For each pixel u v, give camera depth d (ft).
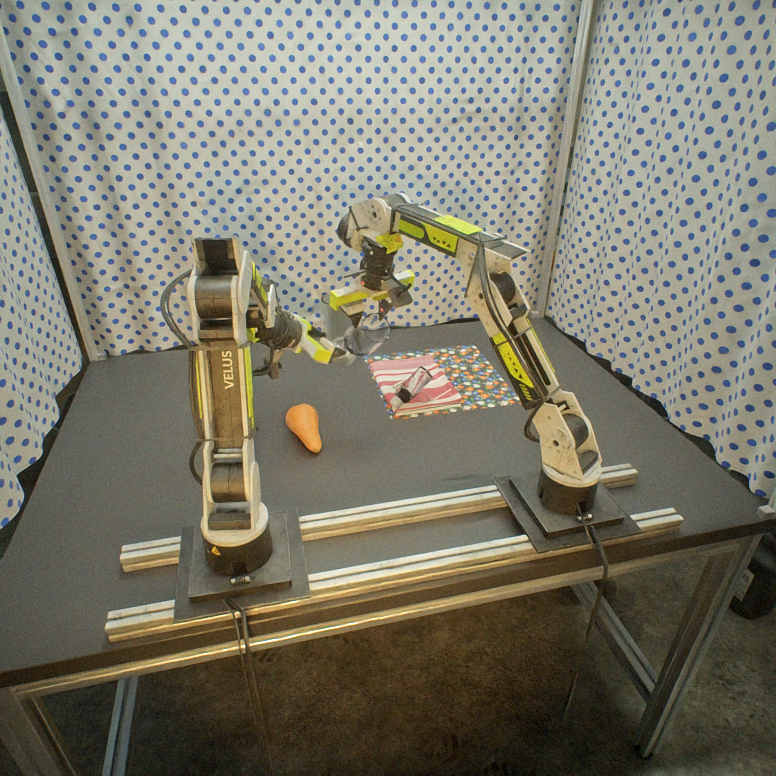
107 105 4.059
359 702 5.091
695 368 3.847
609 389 4.534
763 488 3.416
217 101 4.257
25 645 2.538
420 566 2.821
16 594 2.776
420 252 5.192
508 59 4.576
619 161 4.468
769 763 4.681
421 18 4.286
